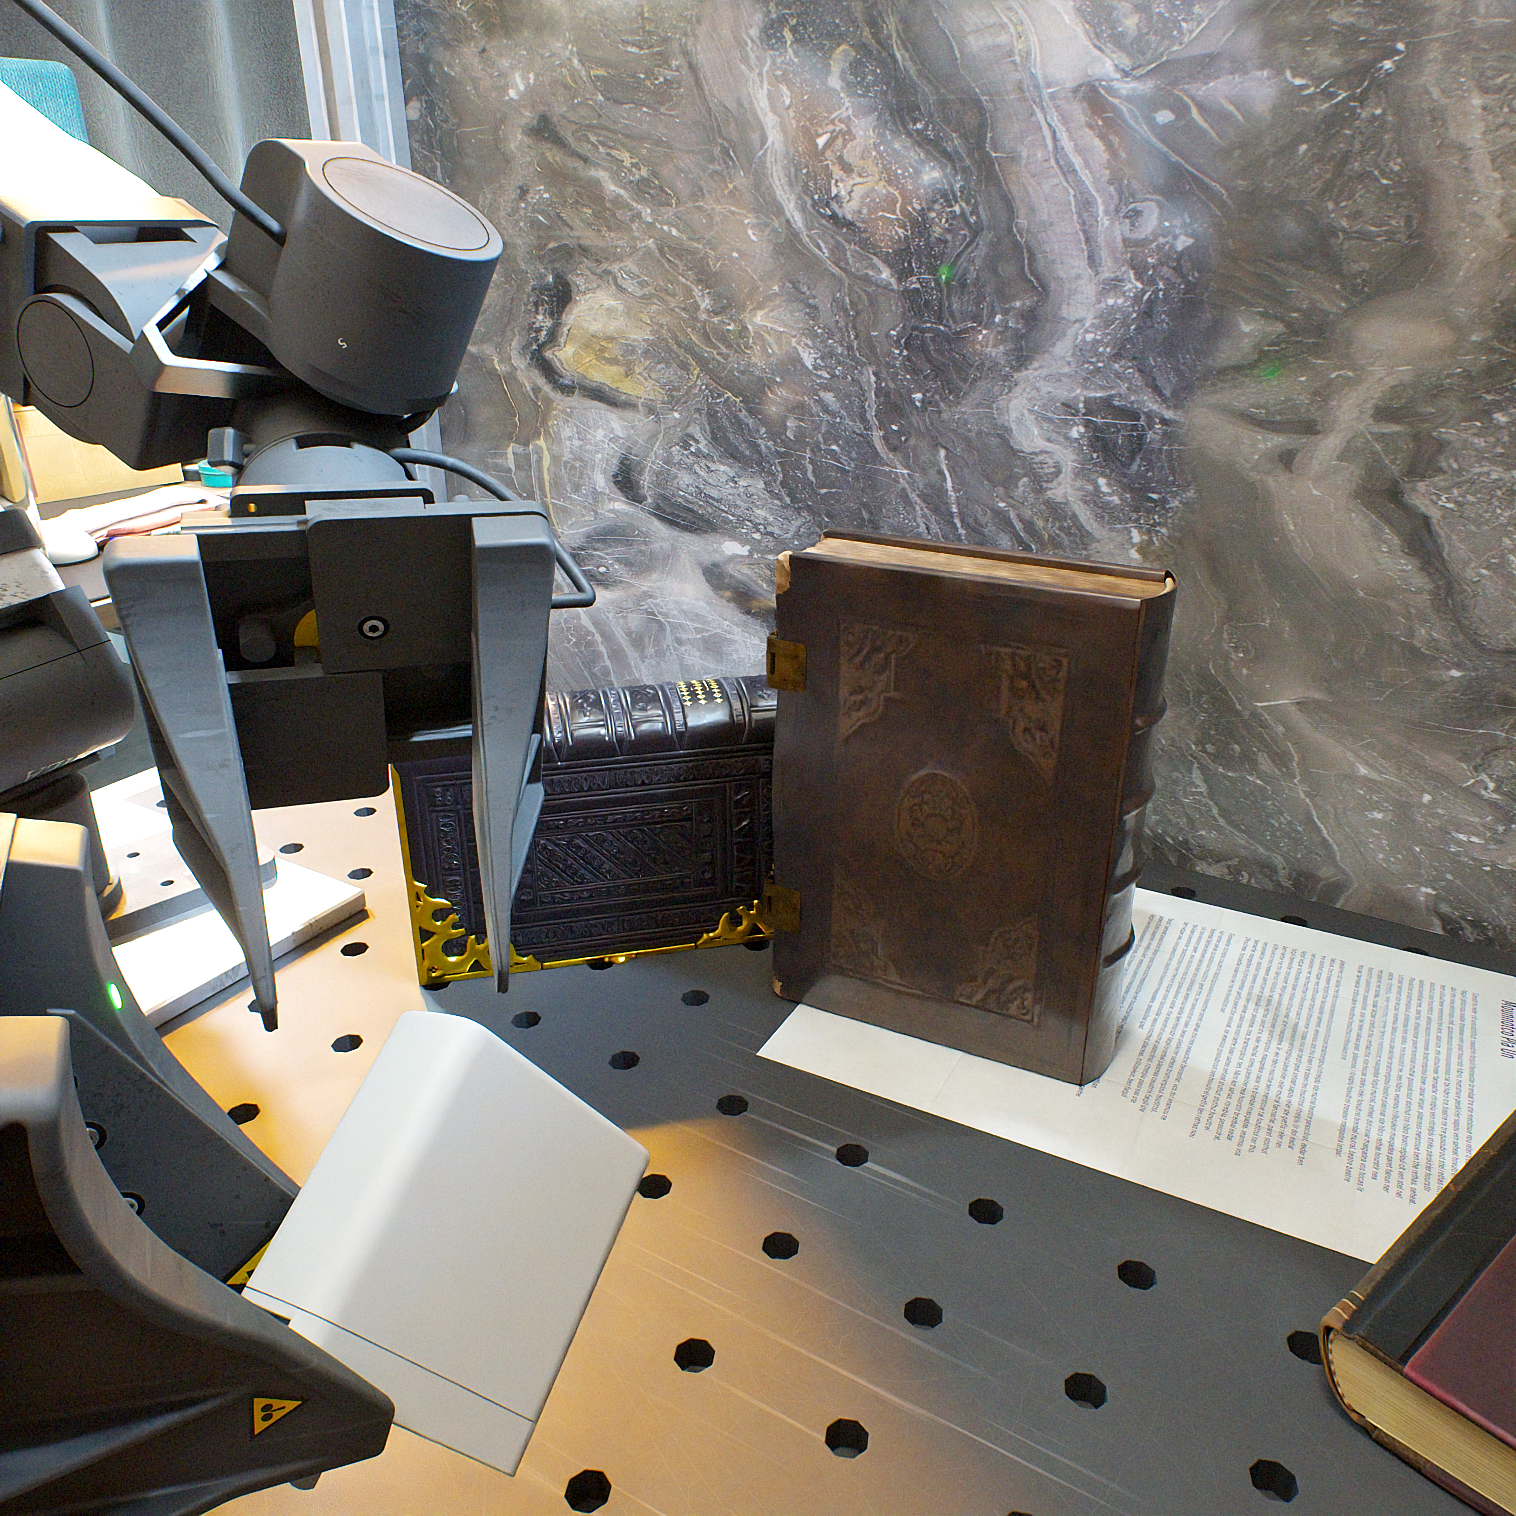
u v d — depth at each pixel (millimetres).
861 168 624
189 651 311
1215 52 529
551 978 573
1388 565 562
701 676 790
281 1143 476
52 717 523
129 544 301
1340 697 592
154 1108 252
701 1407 373
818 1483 352
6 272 393
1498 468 528
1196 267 561
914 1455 359
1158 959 586
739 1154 469
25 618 544
